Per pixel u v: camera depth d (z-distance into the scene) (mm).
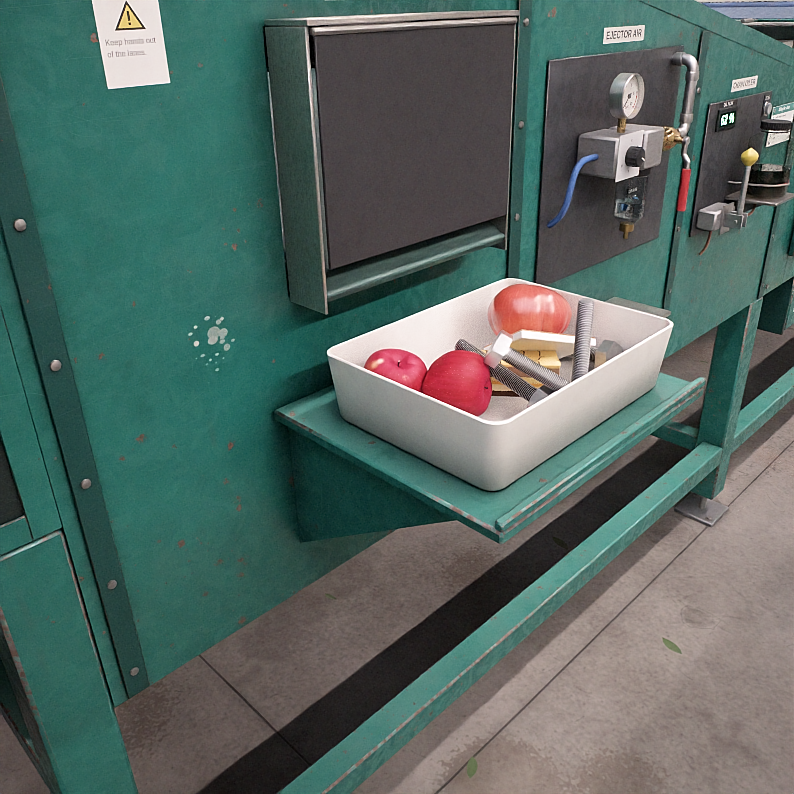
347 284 841
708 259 1672
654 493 1971
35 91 611
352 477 860
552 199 1166
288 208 807
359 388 813
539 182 1137
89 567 789
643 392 896
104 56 638
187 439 827
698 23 1321
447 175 886
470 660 1489
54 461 724
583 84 1130
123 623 837
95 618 814
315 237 791
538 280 1209
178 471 832
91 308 703
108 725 872
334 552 1067
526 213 1138
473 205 936
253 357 856
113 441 763
